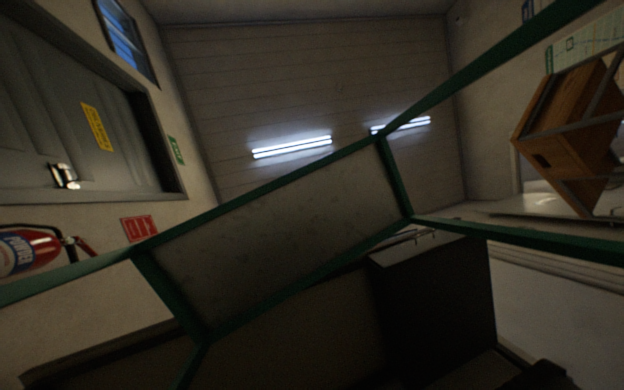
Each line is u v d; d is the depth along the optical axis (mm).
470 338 723
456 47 2897
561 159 951
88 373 532
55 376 497
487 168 2944
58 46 966
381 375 783
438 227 535
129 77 1311
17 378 513
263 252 560
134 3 1678
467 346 723
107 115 1167
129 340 550
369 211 639
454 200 3377
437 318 668
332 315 716
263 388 673
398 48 2810
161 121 1573
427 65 2965
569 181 1132
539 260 1361
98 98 1139
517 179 2606
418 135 3048
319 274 582
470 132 3043
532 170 3833
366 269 736
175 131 1761
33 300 581
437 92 353
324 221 600
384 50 2755
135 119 1410
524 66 2235
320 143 2551
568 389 388
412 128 3006
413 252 640
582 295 1166
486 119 2772
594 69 860
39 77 853
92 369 509
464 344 717
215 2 1958
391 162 609
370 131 2762
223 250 530
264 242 558
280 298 557
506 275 1584
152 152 1482
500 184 2829
